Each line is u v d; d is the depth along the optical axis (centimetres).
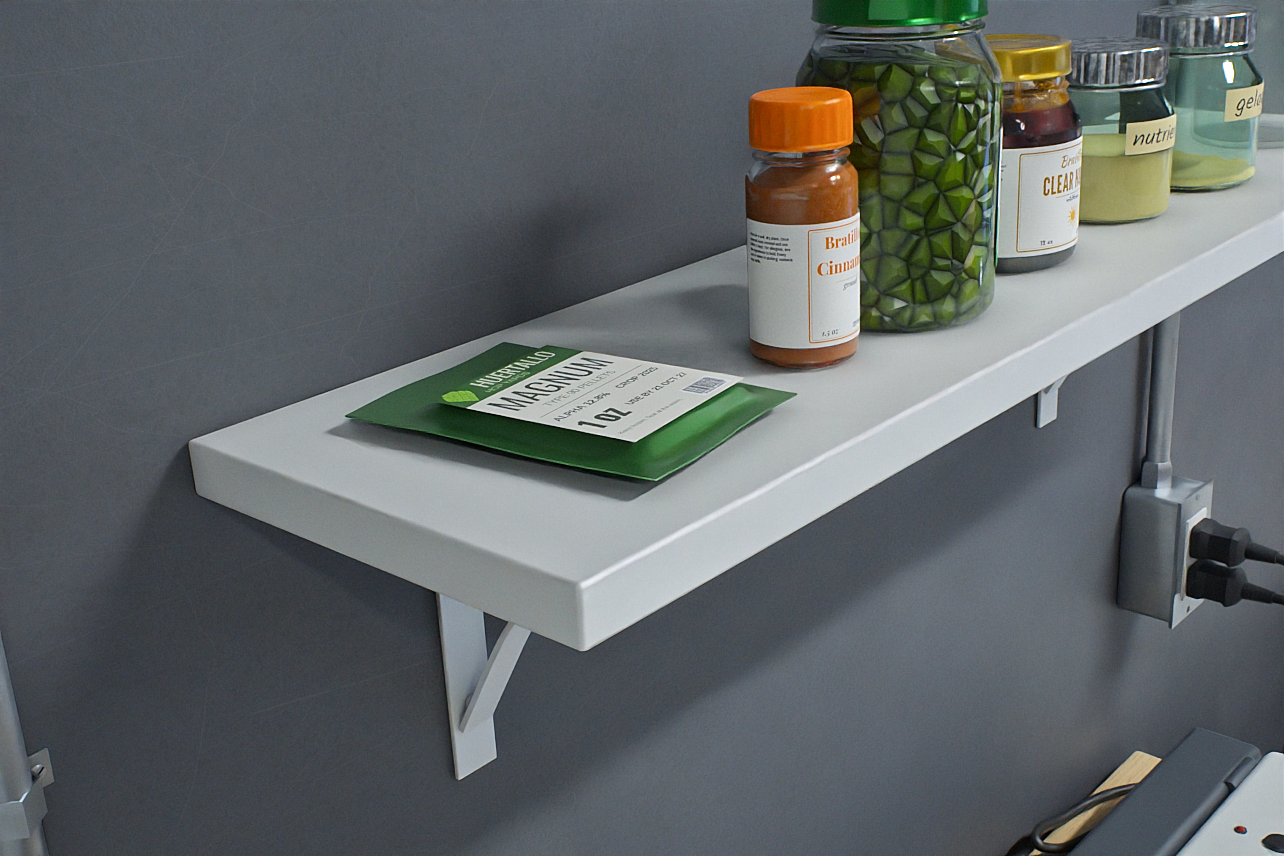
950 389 57.1
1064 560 115.5
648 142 72.2
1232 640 147.1
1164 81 77.1
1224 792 111.6
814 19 62.1
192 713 59.5
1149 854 104.8
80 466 53.9
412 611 67.0
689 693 83.4
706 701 84.7
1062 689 119.9
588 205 70.1
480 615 69.6
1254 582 148.4
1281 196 81.7
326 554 62.8
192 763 60.0
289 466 53.5
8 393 51.4
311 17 57.2
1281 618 156.8
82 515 54.3
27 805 52.3
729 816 88.7
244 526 59.5
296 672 62.9
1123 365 116.3
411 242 62.9
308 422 57.6
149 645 57.4
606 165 70.4
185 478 57.1
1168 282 69.6
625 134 71.0
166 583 57.4
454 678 69.2
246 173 56.5
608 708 78.5
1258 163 89.4
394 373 62.4
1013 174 68.8
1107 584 122.3
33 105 50.0
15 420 51.7
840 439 52.9
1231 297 129.6
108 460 54.6
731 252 77.3
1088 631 121.4
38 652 54.1
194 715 59.6
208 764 60.5
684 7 72.2
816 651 92.1
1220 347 130.0
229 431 57.1
